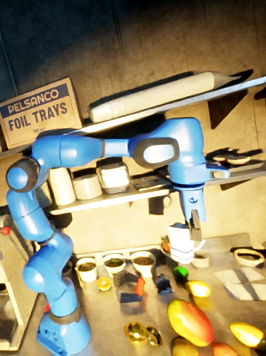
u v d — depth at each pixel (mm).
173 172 518
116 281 875
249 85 576
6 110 763
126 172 741
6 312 858
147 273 890
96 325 732
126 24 836
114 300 819
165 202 946
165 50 826
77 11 865
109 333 689
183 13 789
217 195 893
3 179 1103
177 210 942
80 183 832
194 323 552
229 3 753
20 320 778
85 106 936
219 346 522
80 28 875
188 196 503
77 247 1090
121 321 721
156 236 987
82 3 855
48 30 904
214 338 590
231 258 872
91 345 666
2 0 920
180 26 799
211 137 853
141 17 820
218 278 789
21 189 563
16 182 555
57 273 614
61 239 686
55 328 673
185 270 817
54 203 884
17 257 857
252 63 775
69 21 879
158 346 599
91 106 930
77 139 560
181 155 486
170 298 759
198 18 782
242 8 748
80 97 933
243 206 880
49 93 710
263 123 805
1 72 987
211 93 599
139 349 615
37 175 574
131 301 777
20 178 550
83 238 1072
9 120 769
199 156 480
